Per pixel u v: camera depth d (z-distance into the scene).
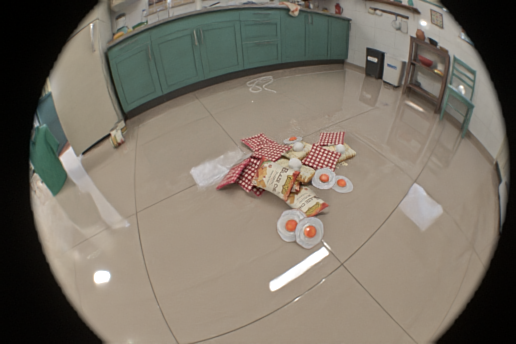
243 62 1.726
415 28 1.095
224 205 0.690
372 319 0.336
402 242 0.512
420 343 0.162
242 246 0.568
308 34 1.839
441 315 0.208
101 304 0.292
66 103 0.663
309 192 0.655
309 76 1.852
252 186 0.697
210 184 0.769
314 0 1.946
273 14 1.463
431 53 1.133
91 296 0.293
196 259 0.530
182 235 0.594
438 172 0.740
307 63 2.218
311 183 0.750
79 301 0.222
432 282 0.349
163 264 0.504
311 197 0.635
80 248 0.454
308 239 0.557
